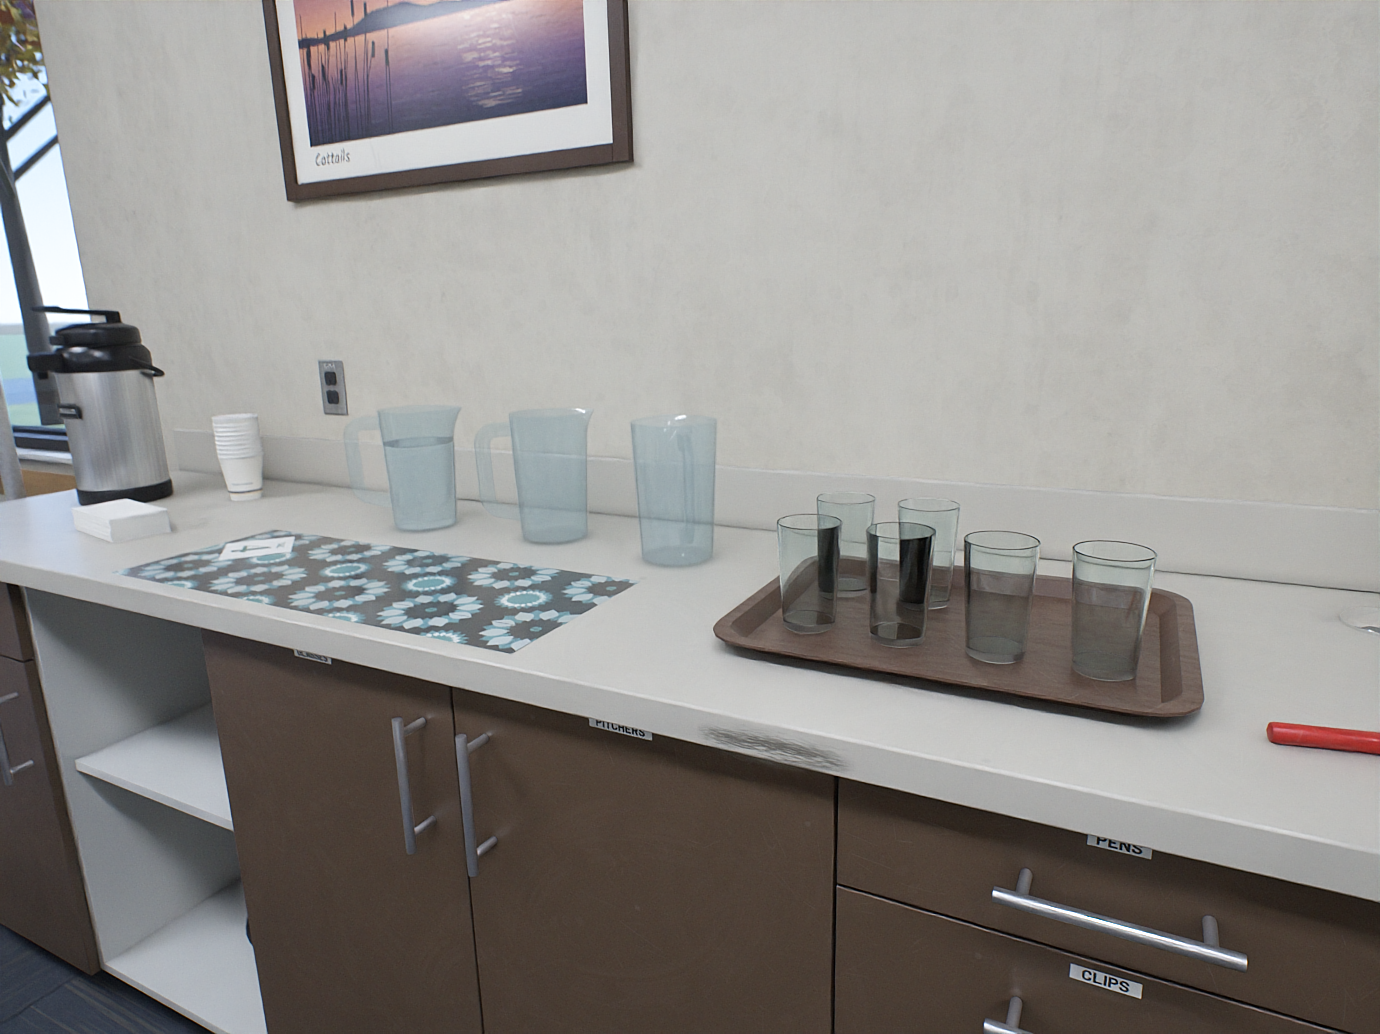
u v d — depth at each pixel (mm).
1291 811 605
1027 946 714
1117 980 685
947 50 1142
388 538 1411
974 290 1191
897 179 1207
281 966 1266
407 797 983
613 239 1435
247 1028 1434
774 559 1238
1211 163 1037
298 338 1837
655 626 989
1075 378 1156
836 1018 820
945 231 1192
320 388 1839
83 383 1651
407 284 1664
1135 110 1060
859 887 777
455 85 1505
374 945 1145
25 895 1639
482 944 1041
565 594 1107
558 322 1521
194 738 1570
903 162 1198
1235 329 1061
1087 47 1069
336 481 1848
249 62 1731
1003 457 1221
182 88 1837
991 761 681
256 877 1245
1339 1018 615
